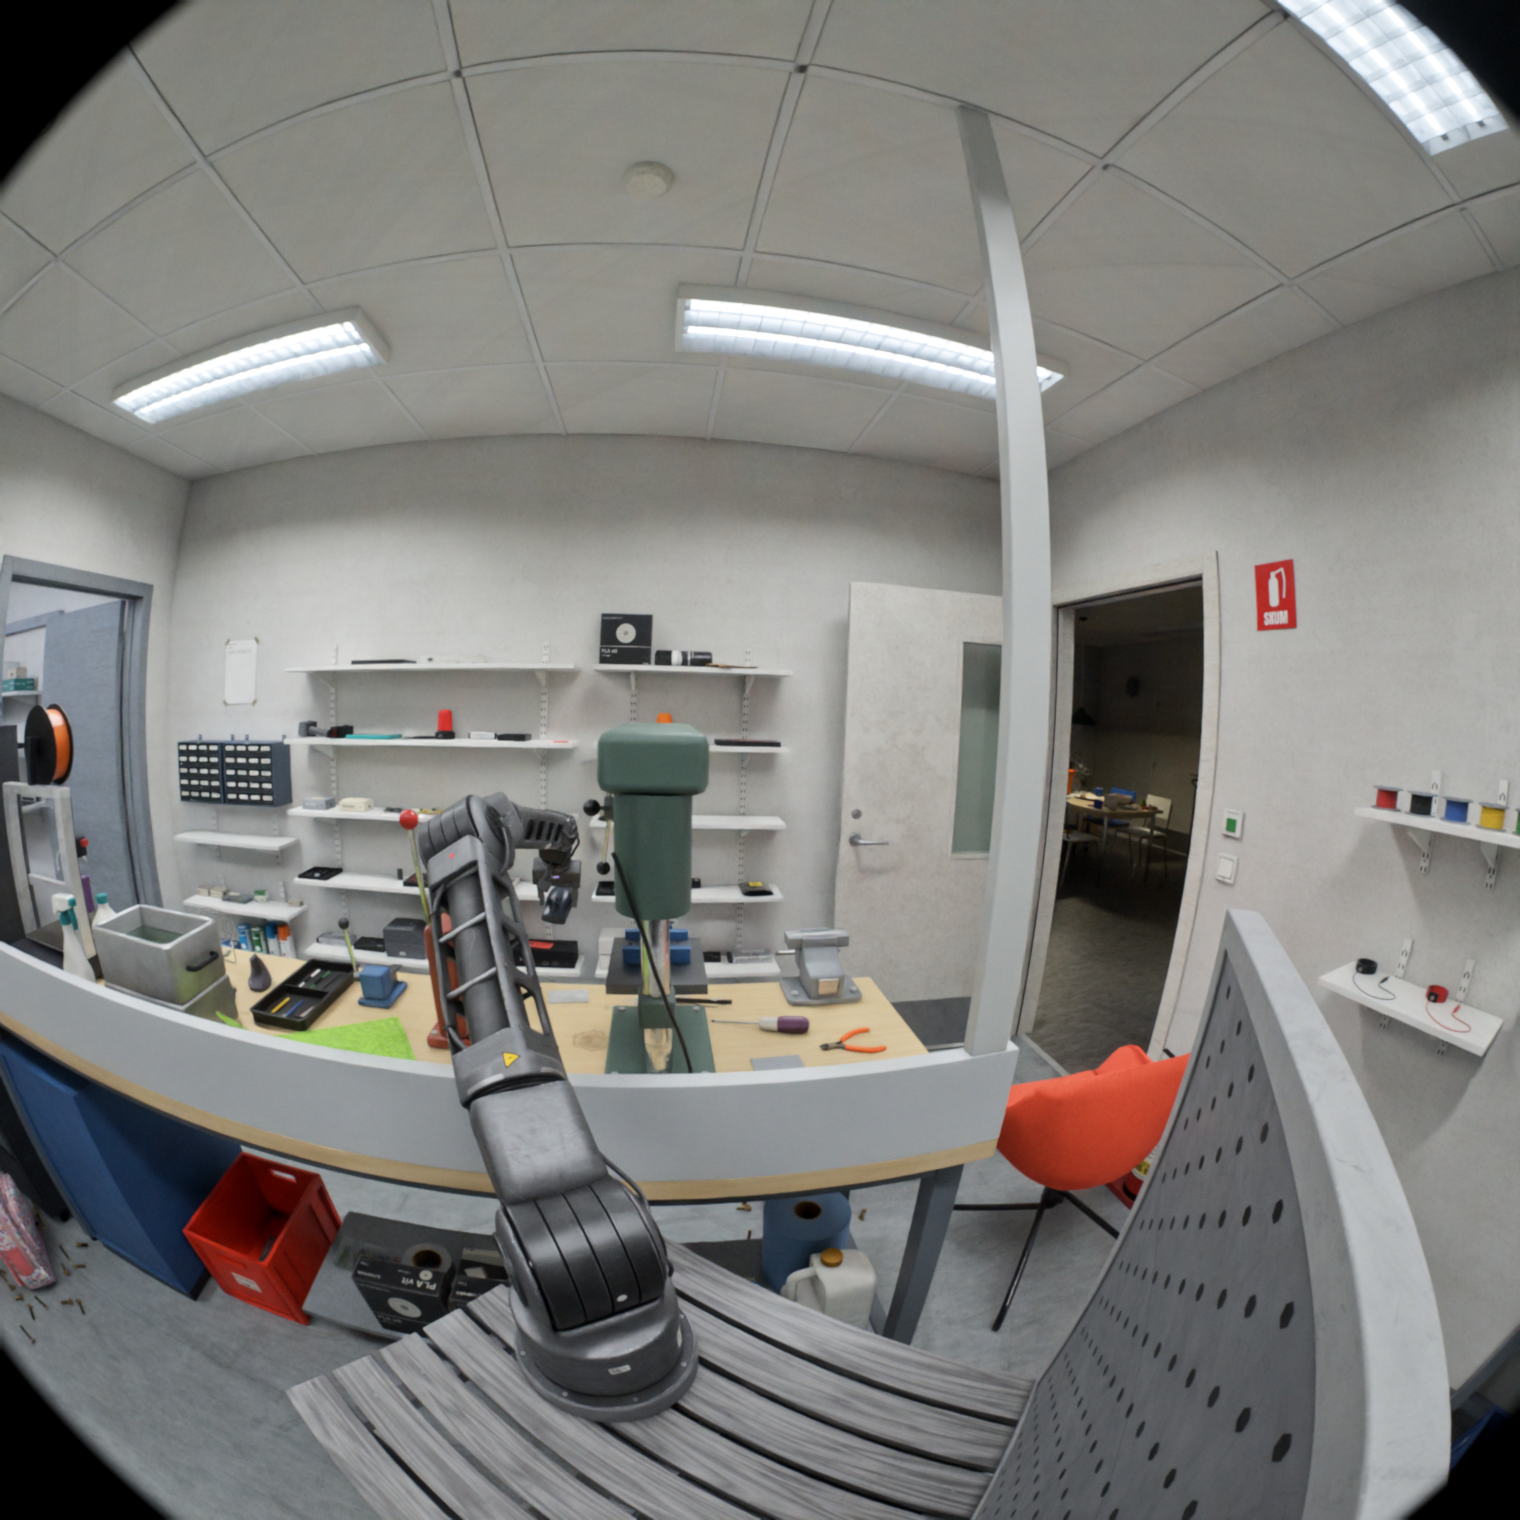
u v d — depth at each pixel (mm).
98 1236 461
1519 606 570
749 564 2481
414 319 1257
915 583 2627
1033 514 701
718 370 1793
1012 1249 1344
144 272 508
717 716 2519
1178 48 298
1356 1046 967
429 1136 624
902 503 2580
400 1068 616
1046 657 722
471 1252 1011
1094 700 8307
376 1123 608
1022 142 685
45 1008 441
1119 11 268
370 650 2197
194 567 1924
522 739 2237
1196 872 1656
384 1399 272
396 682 2237
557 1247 365
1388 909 956
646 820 743
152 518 1619
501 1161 416
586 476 2309
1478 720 720
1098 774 8314
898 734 2435
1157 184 683
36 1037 427
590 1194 425
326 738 2085
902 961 2533
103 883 1681
